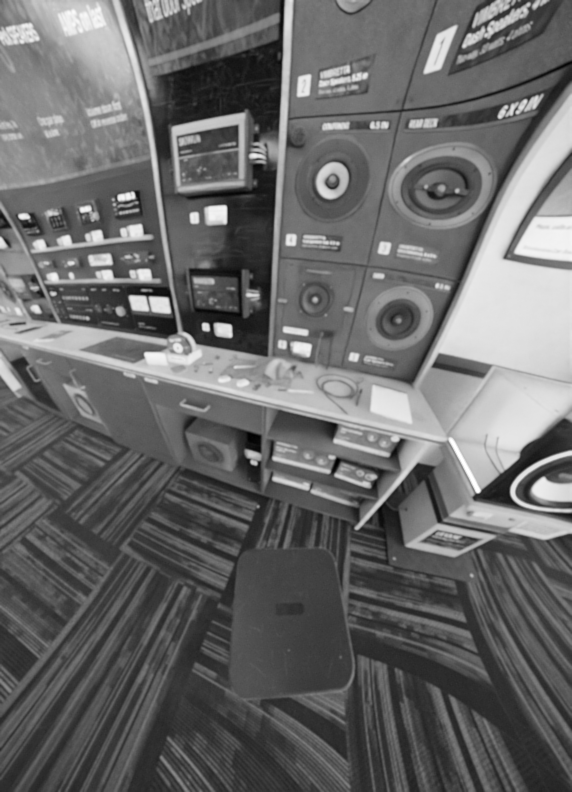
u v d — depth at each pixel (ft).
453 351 3.156
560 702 2.016
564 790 1.752
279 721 1.742
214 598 2.632
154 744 1.641
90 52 1.692
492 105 1.239
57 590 2.394
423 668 2.056
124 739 1.656
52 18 1.685
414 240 1.874
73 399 4.866
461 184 1.497
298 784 1.567
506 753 1.779
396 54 1.239
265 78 1.453
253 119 1.633
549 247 2.029
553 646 2.282
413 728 1.773
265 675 1.003
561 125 1.650
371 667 2.062
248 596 1.361
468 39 1.166
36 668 1.909
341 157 1.645
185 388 2.676
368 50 1.259
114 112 1.858
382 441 2.569
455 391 3.508
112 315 3.690
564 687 2.085
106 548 2.974
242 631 1.179
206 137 1.691
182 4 1.409
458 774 1.680
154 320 3.454
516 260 2.195
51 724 1.715
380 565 3.111
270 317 2.798
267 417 2.683
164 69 1.589
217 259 2.581
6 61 1.947
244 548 3.271
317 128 1.563
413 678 1.994
